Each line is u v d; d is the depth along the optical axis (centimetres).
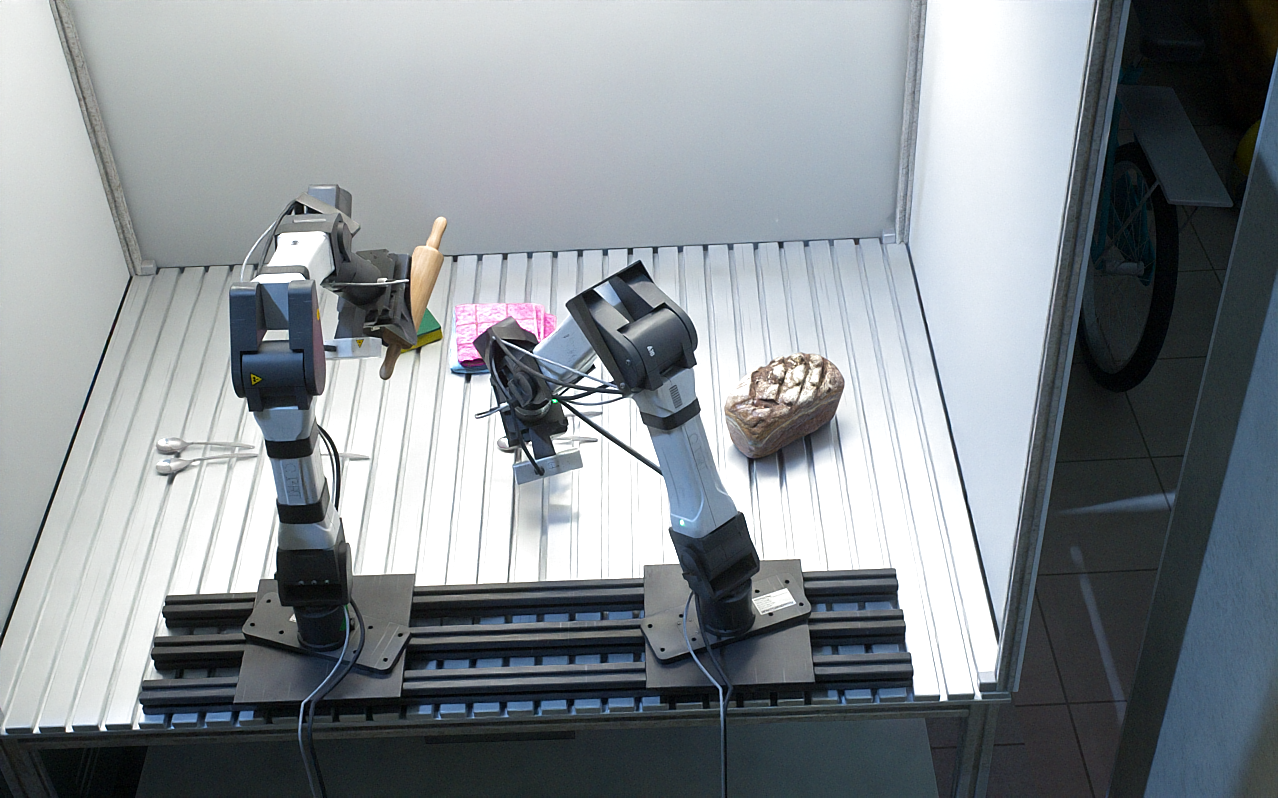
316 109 251.0
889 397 238.2
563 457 219.5
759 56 245.8
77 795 257.2
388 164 257.4
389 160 256.9
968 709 200.9
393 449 234.3
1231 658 179.9
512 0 239.7
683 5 240.4
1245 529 173.7
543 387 203.3
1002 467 197.9
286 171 258.1
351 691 197.2
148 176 258.5
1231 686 180.4
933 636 205.6
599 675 198.0
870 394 238.4
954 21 217.3
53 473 231.5
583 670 198.7
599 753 259.4
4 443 214.8
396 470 231.0
